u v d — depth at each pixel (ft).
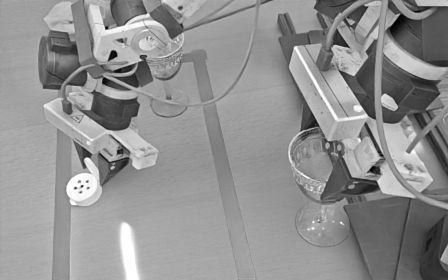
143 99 2.403
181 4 1.483
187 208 2.036
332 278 1.845
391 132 1.149
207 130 2.275
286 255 1.902
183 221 2.002
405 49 1.043
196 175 2.130
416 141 1.066
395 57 1.062
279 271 1.866
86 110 1.812
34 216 2.042
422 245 1.795
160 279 1.864
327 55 1.087
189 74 2.493
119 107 1.782
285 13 2.643
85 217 2.030
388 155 0.949
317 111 1.108
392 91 1.104
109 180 2.131
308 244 1.926
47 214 2.045
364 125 1.186
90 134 1.668
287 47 2.464
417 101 1.080
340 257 1.892
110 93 1.746
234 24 2.703
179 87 2.442
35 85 2.479
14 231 2.005
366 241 1.840
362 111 1.039
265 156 2.177
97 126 1.706
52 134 2.292
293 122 2.286
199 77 2.477
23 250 1.955
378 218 1.893
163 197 2.071
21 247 1.963
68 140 2.267
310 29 2.655
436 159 2.140
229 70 2.500
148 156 1.798
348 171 1.168
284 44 2.478
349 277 1.846
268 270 1.870
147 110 2.360
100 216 2.030
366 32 1.073
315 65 1.146
